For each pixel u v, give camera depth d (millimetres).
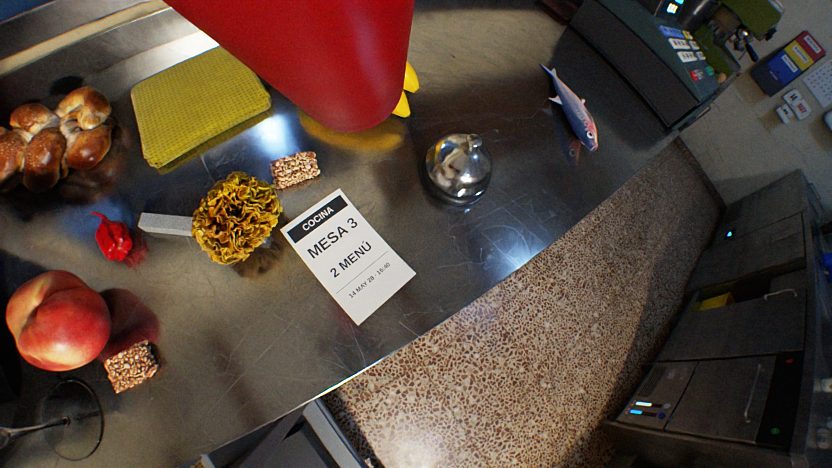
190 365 203
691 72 487
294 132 326
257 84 323
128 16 270
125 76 295
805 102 1219
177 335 210
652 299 1494
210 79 308
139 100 271
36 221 191
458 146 303
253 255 260
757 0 689
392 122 366
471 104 417
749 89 1578
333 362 242
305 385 227
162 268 228
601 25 604
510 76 477
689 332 1192
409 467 896
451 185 310
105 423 153
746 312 949
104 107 238
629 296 1455
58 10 143
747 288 1172
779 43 1226
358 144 340
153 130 262
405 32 69
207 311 227
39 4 129
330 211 295
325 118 108
